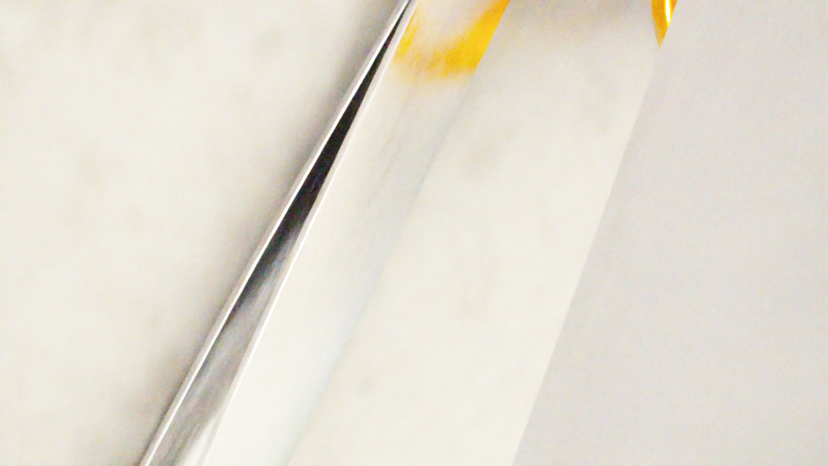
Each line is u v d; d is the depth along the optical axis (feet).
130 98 0.422
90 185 0.423
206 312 0.459
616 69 0.530
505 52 0.498
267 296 0.462
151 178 0.434
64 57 0.407
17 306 0.420
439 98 0.468
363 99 0.454
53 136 0.412
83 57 0.410
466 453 0.543
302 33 0.449
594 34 0.519
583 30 0.515
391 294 0.500
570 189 0.534
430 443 0.531
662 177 0.185
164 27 0.422
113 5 0.411
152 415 0.458
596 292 0.202
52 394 0.435
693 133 0.178
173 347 0.455
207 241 0.451
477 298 0.523
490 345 0.533
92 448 0.449
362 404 0.507
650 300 0.166
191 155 0.439
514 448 0.557
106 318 0.439
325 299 0.456
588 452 0.165
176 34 0.425
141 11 0.416
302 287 0.450
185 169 0.440
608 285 0.193
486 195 0.511
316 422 0.497
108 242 0.432
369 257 0.464
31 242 0.417
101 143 0.421
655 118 0.211
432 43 0.462
